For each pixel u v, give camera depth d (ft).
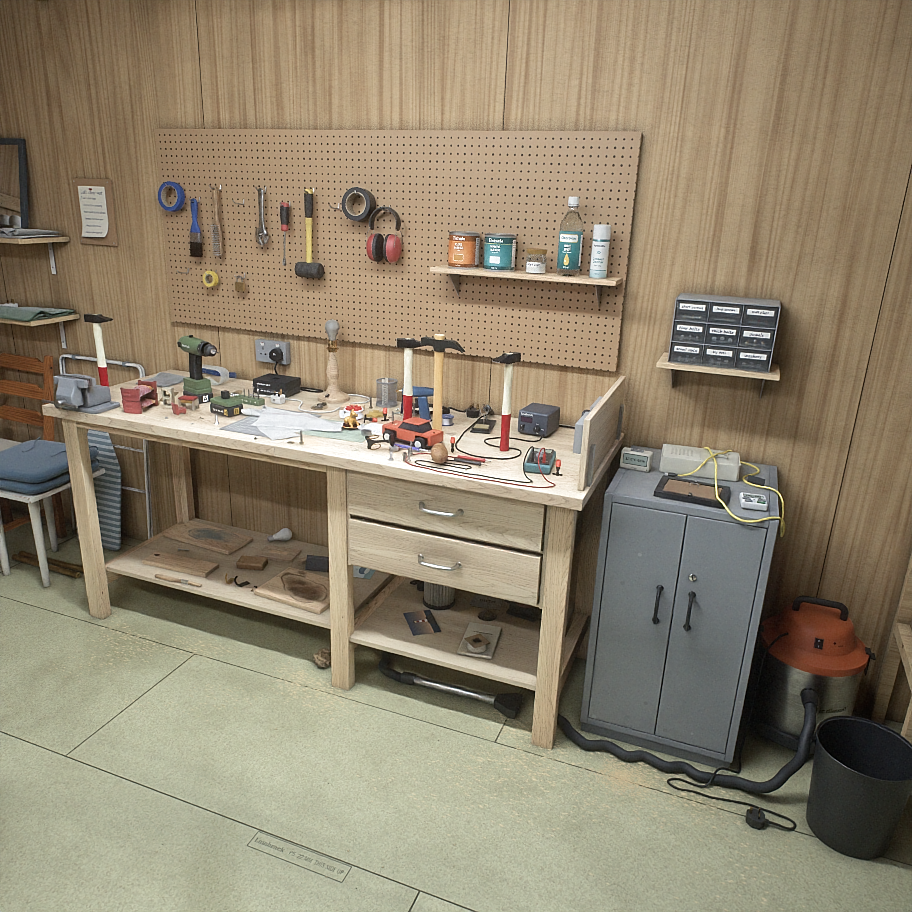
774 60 7.137
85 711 8.291
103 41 9.762
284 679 8.946
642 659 7.699
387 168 8.770
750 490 7.501
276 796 7.230
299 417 8.651
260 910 6.089
